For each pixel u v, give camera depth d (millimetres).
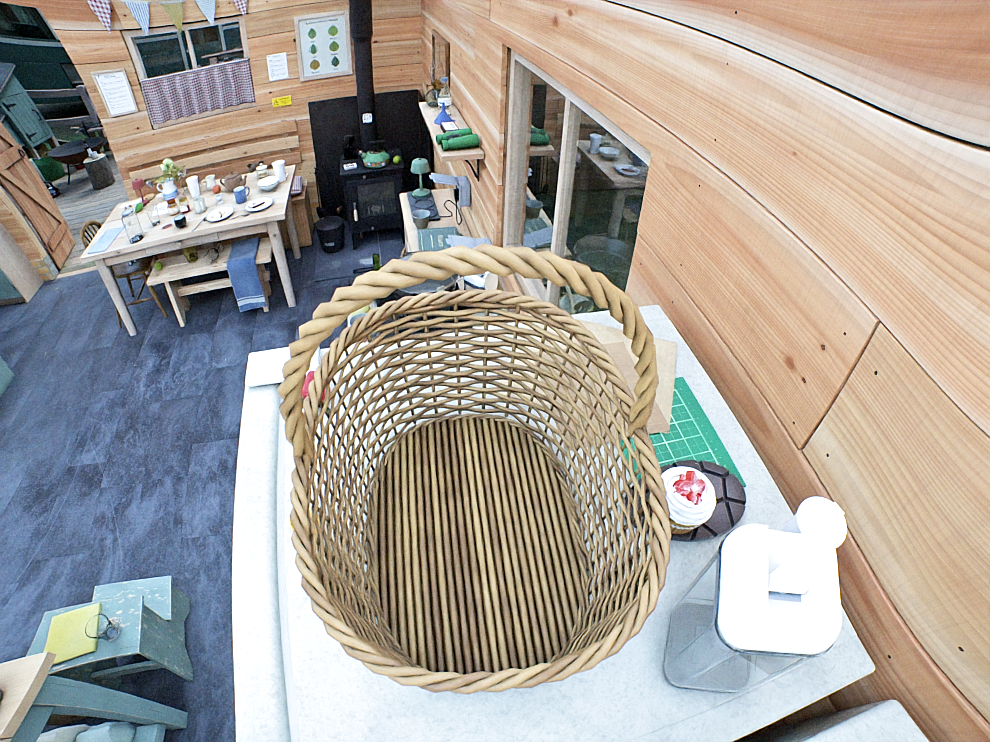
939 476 360
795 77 449
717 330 707
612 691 403
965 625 346
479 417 621
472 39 1867
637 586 351
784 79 466
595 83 930
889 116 355
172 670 1607
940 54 308
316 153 3834
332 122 3690
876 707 374
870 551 445
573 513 530
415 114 3823
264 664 406
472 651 427
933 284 347
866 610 445
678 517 483
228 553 2193
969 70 295
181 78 3092
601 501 473
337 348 471
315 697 387
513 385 665
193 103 3272
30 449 2484
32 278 3622
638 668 418
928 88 318
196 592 2026
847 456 481
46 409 2716
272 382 650
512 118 1634
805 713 537
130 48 2847
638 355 362
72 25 2672
